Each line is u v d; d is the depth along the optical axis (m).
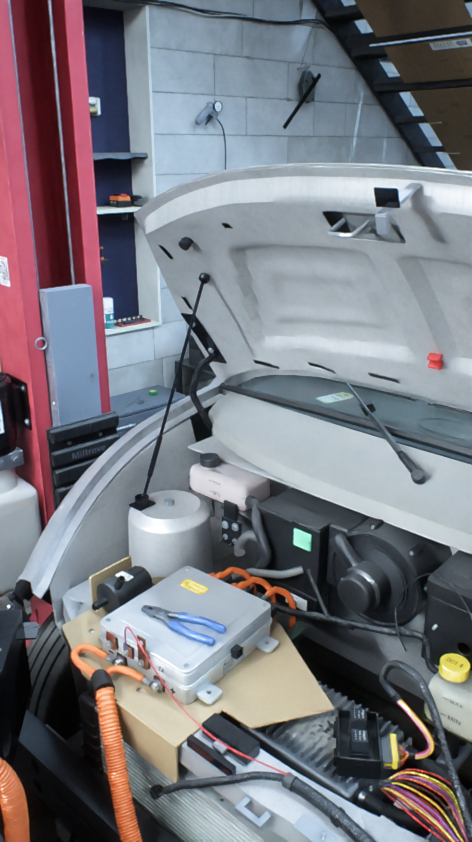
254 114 4.052
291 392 1.999
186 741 1.168
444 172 0.932
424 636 1.331
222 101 3.884
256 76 3.992
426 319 1.272
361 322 1.425
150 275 3.949
